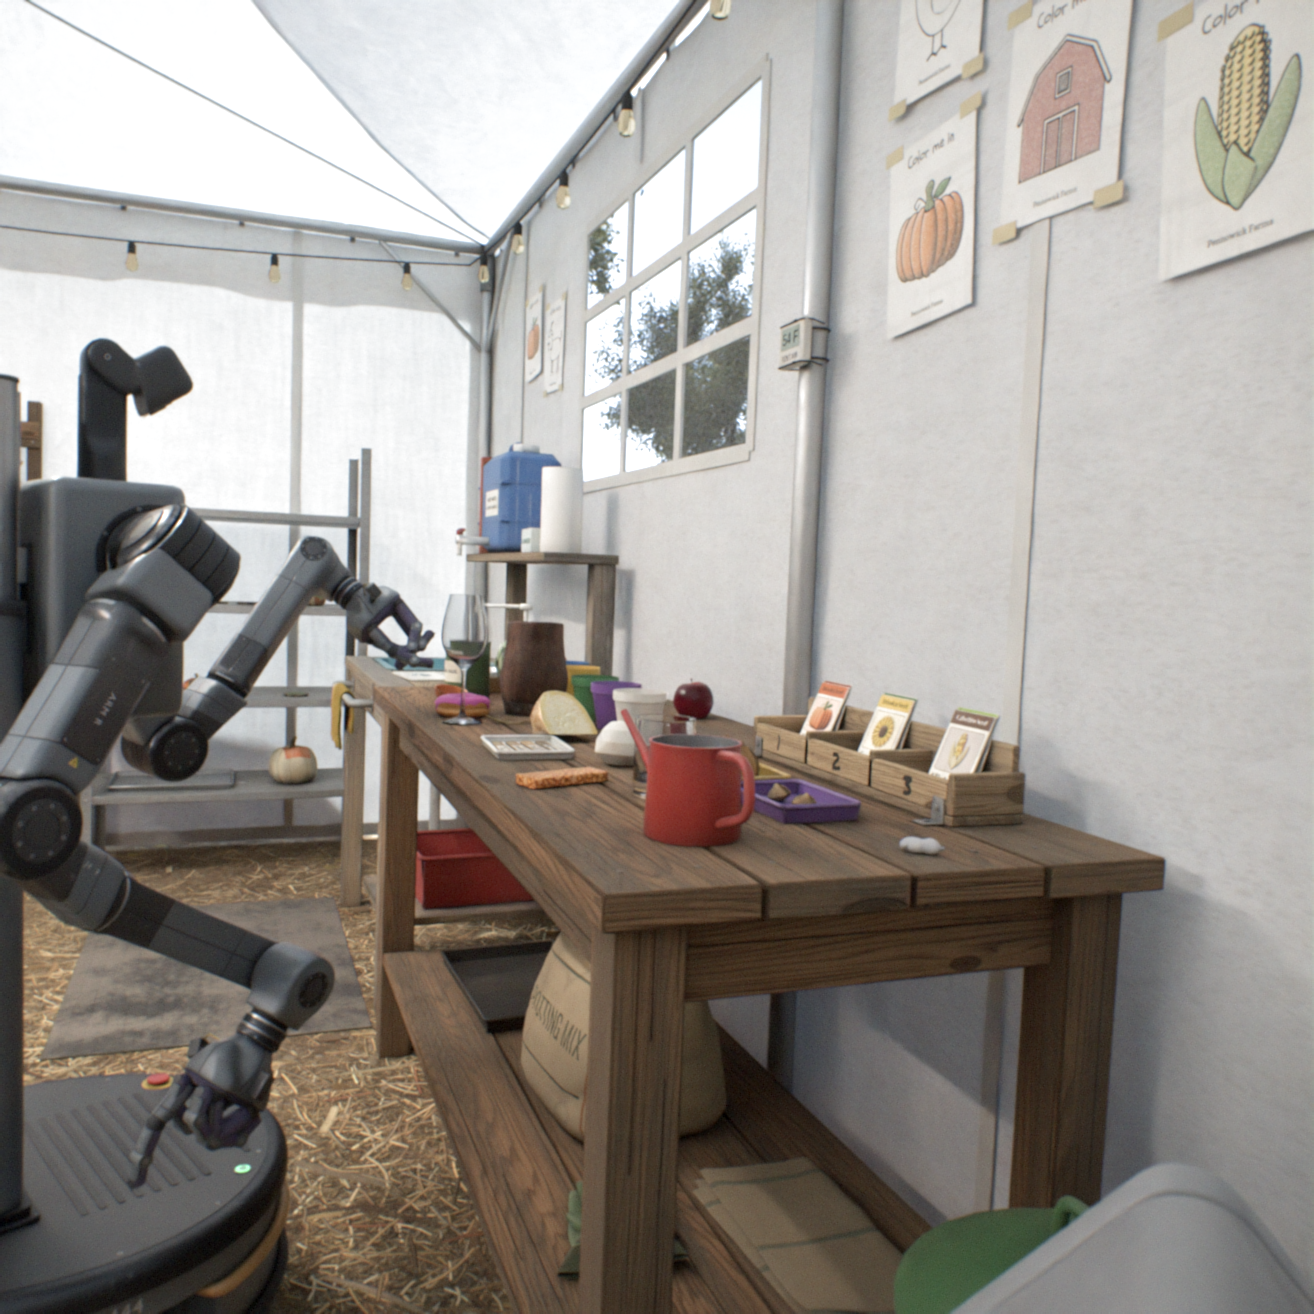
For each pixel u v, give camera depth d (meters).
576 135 3.243
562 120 3.288
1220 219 1.162
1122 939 1.290
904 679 1.709
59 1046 2.468
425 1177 2.010
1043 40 1.423
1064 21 1.387
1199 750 1.195
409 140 3.684
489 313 4.463
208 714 1.878
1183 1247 0.415
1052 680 1.400
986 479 1.529
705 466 2.439
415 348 4.421
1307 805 1.074
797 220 2.069
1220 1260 0.408
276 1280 1.541
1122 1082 1.286
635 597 2.864
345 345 4.331
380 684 2.758
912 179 1.698
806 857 1.099
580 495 2.958
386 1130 2.173
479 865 2.885
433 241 4.366
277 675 4.331
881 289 1.794
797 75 2.075
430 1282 1.712
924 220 1.667
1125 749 1.289
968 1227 0.996
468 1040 2.030
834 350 1.931
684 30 2.670
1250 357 1.141
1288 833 1.093
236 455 4.222
